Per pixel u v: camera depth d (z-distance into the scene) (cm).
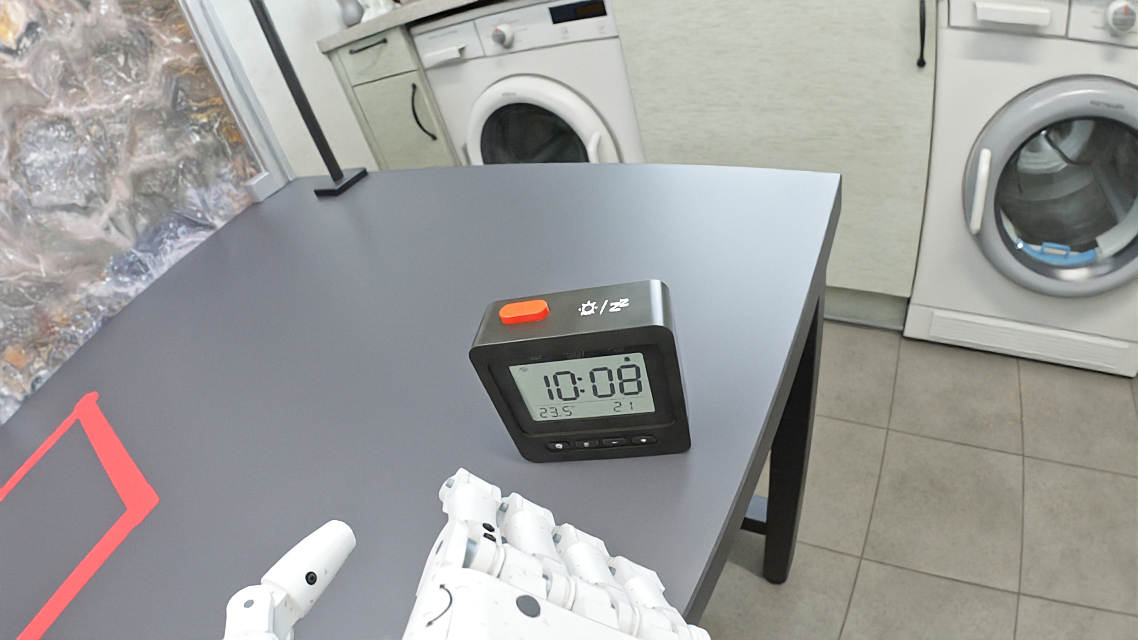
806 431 54.0
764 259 33.3
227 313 49.0
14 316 49.2
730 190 41.0
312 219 62.1
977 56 68.6
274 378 37.5
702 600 20.3
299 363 38.1
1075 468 77.3
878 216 96.0
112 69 54.4
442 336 35.8
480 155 138.2
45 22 44.5
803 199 37.6
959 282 97.4
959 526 79.3
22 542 29.9
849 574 80.4
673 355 20.0
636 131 115.4
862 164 91.0
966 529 78.4
